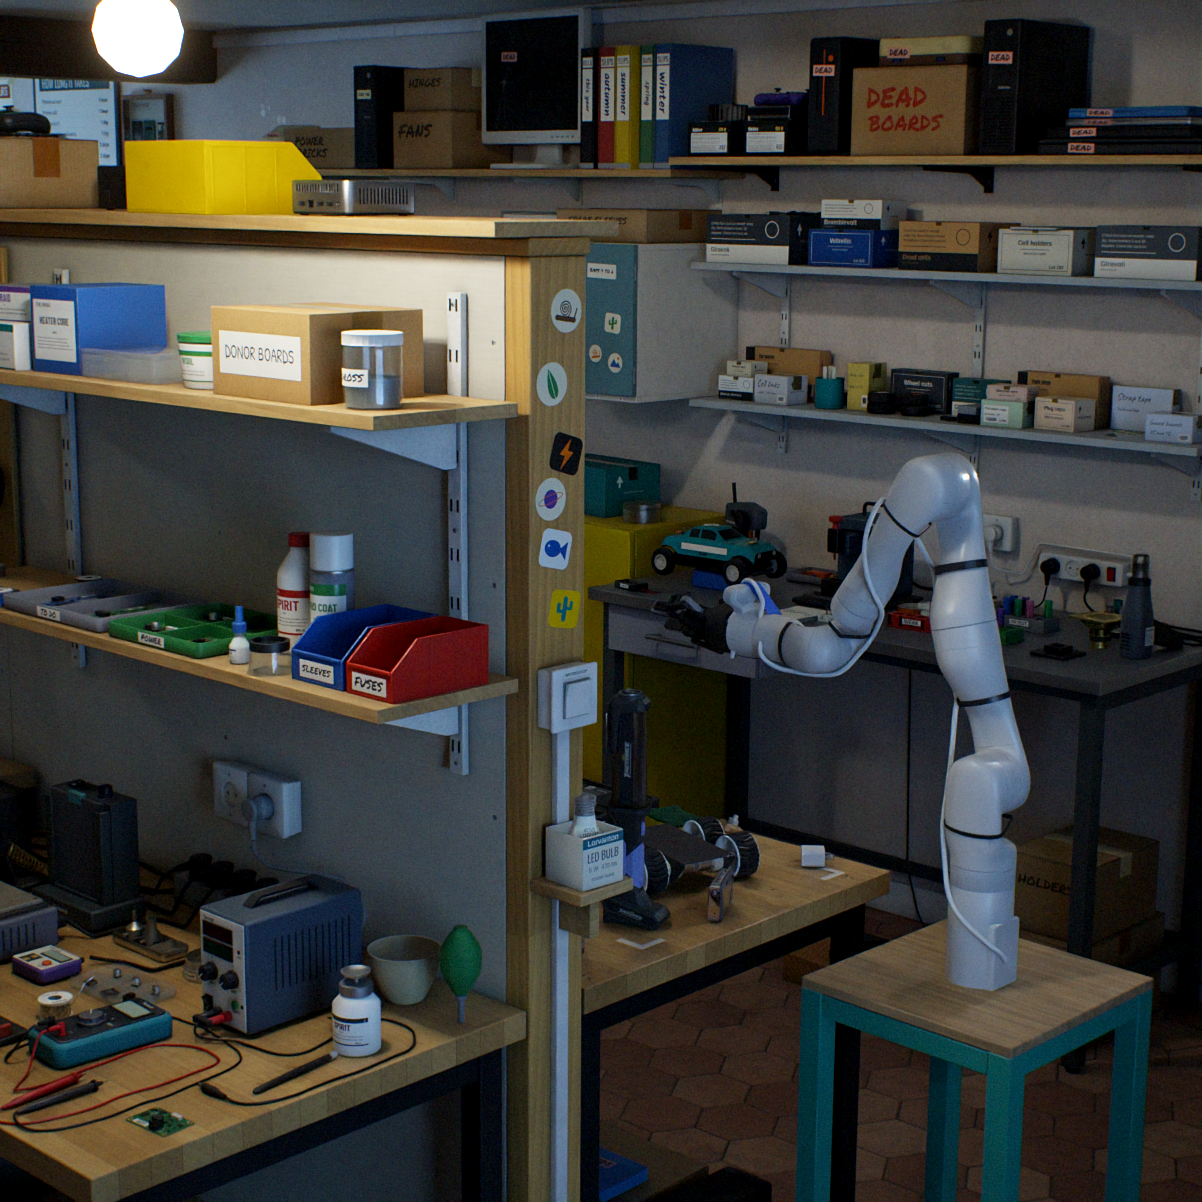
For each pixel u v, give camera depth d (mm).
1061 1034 2839
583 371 2665
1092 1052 4646
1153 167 4730
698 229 5470
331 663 2593
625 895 3081
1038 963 3049
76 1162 2322
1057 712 5106
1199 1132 4255
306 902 2705
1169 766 4918
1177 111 4368
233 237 2954
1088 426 4786
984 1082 4484
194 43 6898
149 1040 2639
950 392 5113
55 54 6528
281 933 2669
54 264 3278
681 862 3204
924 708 5376
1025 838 5222
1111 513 4928
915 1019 2853
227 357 2633
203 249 3012
